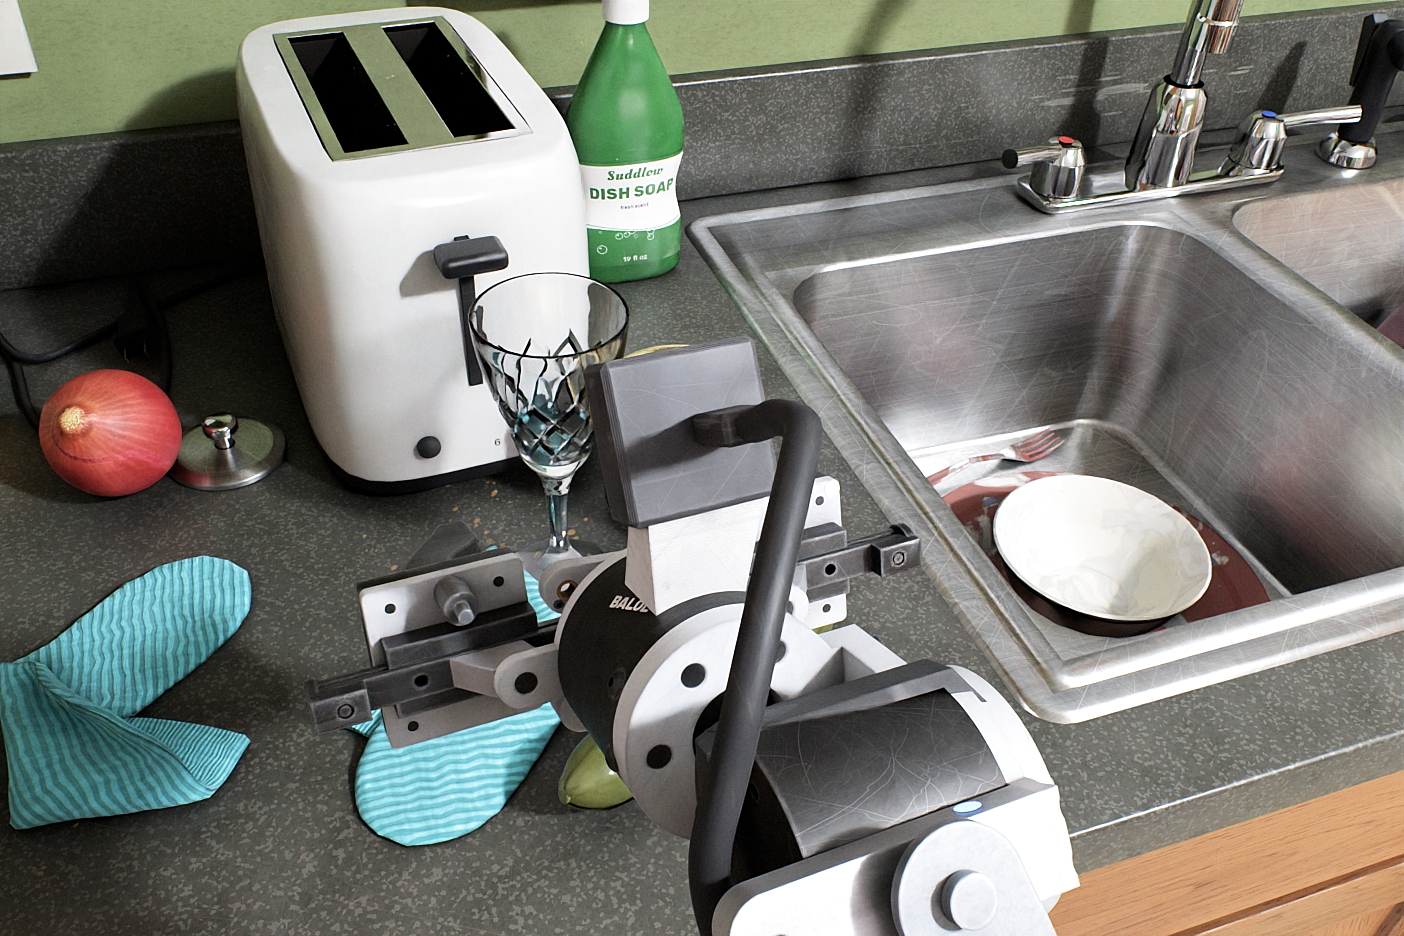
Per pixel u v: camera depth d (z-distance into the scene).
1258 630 0.646
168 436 0.676
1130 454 1.073
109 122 0.836
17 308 0.846
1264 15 1.099
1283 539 0.943
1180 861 0.665
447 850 0.531
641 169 0.844
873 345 0.981
